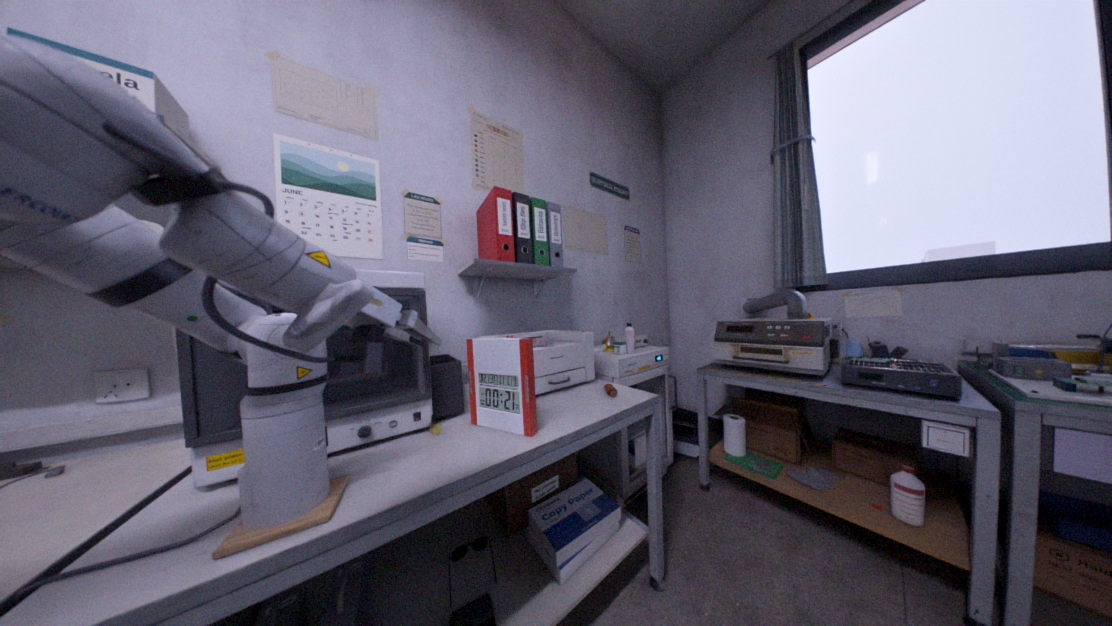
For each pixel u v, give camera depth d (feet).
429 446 1.967
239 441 1.565
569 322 5.223
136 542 1.127
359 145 3.143
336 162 2.995
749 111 5.687
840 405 4.726
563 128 5.203
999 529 3.272
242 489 1.146
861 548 3.212
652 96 7.321
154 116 0.504
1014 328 3.254
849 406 4.626
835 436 4.076
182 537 1.156
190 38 2.330
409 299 3.101
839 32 4.464
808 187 4.785
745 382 3.895
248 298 2.047
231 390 1.759
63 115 0.409
